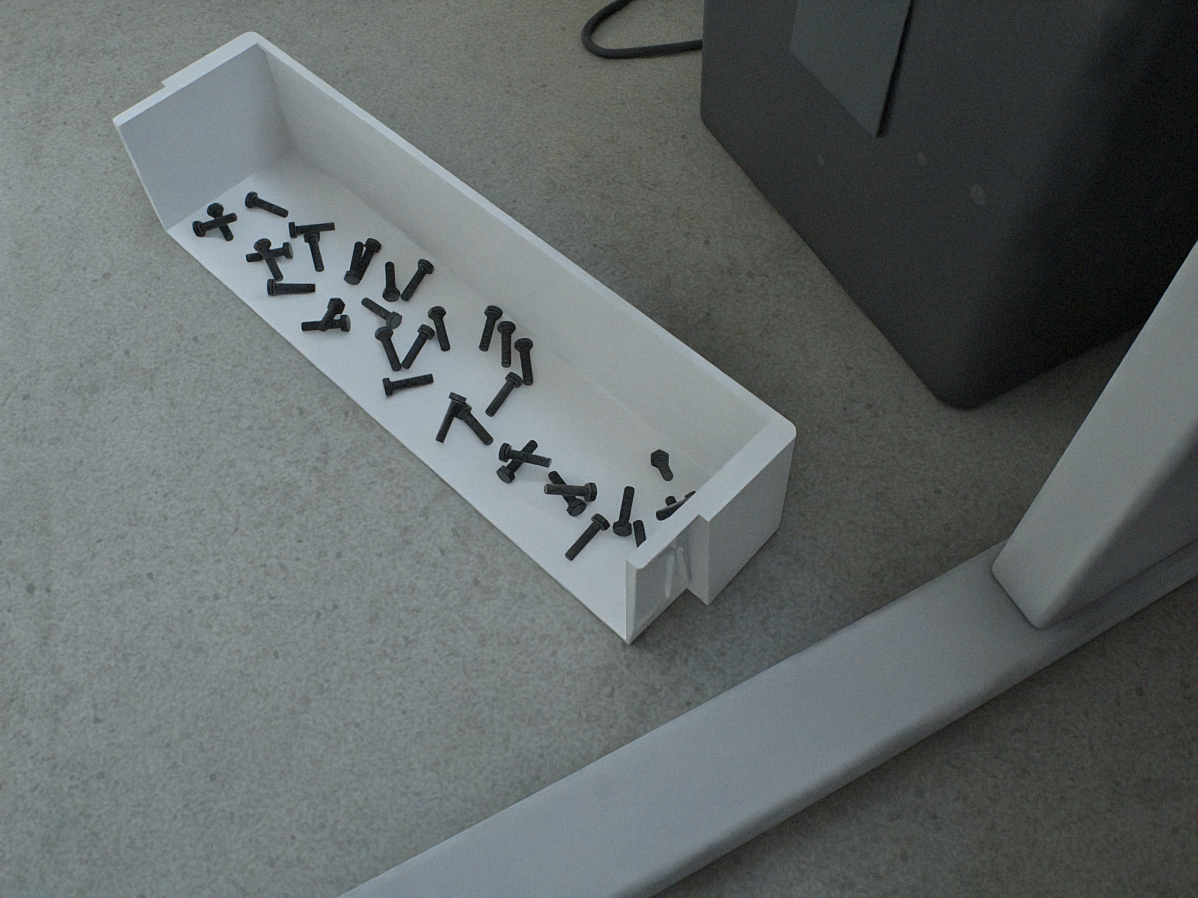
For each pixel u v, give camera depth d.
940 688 0.516
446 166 0.753
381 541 0.603
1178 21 0.411
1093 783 0.531
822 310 0.685
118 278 0.703
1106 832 0.519
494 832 0.483
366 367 0.661
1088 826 0.521
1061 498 0.466
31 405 0.652
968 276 0.565
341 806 0.528
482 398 0.649
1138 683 0.558
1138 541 0.472
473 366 0.661
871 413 0.645
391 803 0.529
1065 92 0.449
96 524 0.609
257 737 0.546
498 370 0.660
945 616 0.535
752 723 0.508
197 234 0.711
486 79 0.799
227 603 0.584
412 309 0.684
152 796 0.531
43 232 0.725
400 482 0.623
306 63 0.810
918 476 0.623
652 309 0.686
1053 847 0.516
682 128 0.771
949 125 0.526
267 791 0.532
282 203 0.733
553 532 0.603
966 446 0.633
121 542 0.603
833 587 0.587
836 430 0.639
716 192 0.738
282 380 0.660
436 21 0.834
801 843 0.518
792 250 0.711
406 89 0.794
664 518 0.590
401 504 0.615
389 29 0.830
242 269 0.703
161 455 0.633
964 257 0.561
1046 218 0.502
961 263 0.566
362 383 0.655
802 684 0.518
